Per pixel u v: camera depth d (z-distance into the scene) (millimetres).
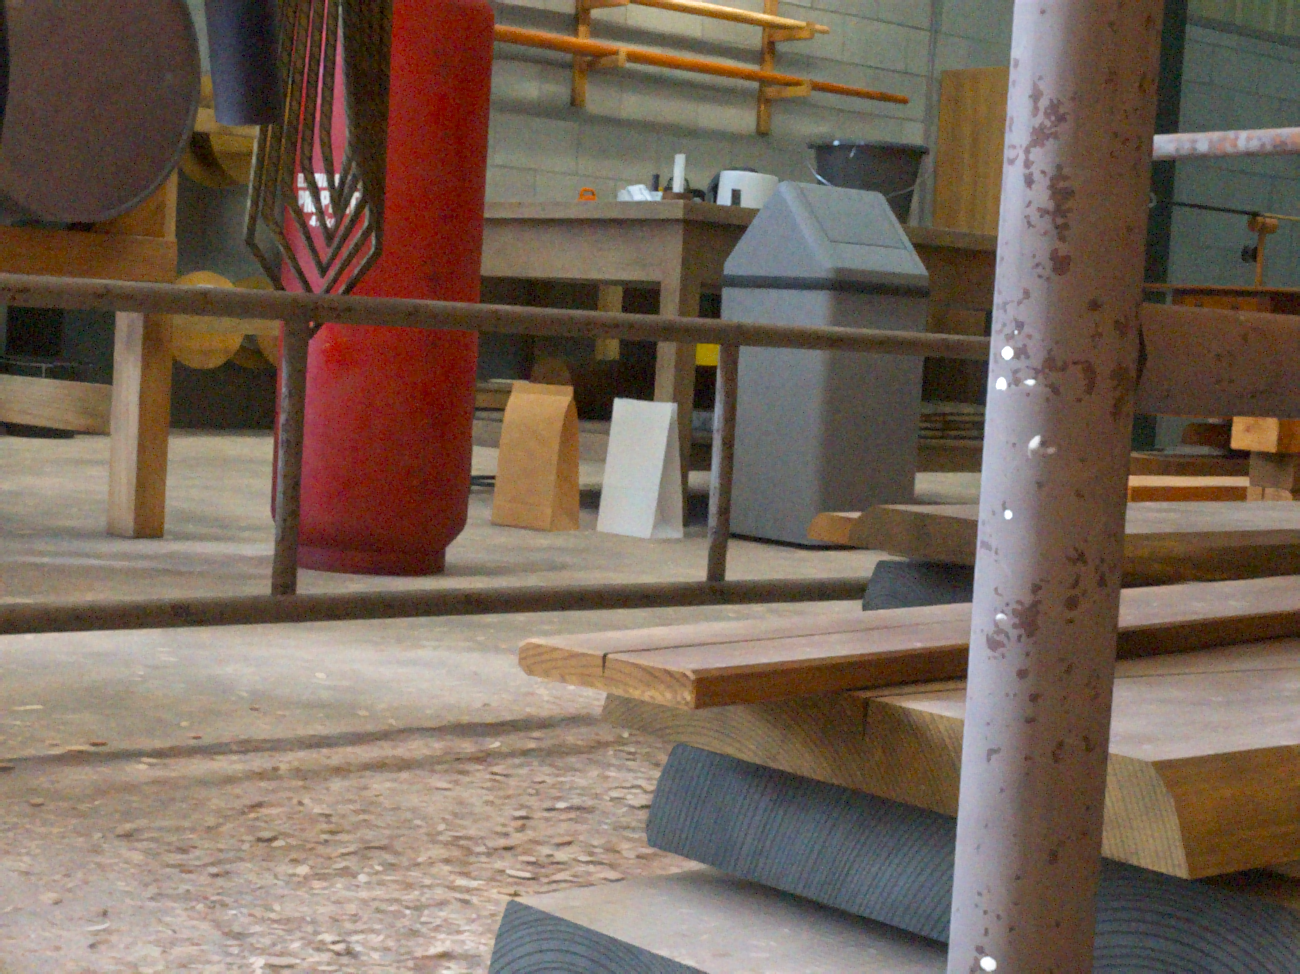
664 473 5340
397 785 2351
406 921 1827
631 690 1156
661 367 5593
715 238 5623
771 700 1174
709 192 6083
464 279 4239
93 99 4336
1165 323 659
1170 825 1055
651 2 9760
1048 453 632
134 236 4542
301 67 2512
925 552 2554
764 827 1363
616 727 2770
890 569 2689
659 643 1219
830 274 5171
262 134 2511
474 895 1921
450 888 1941
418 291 4164
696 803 1410
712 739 1296
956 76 11202
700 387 6448
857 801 1305
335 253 2560
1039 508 633
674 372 5558
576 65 9750
